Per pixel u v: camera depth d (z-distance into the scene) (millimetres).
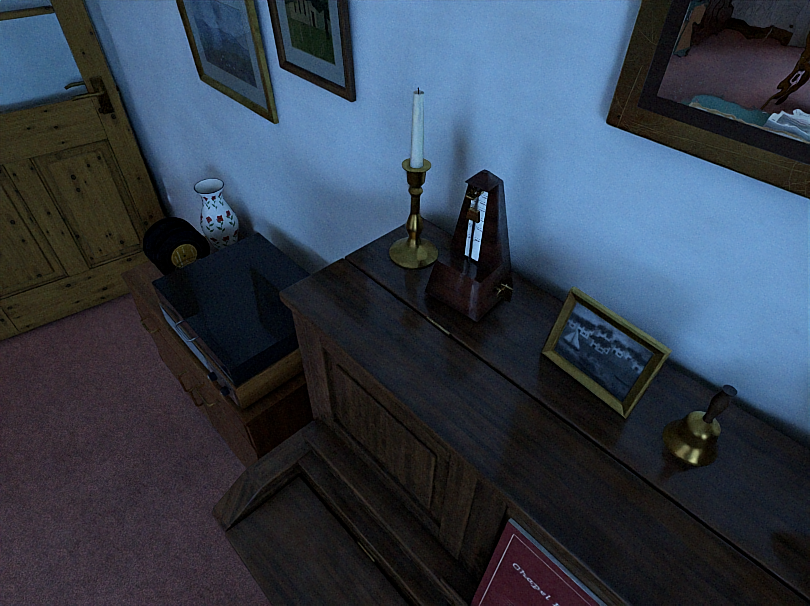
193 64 1545
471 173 910
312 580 954
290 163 1393
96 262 2441
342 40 962
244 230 1917
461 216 780
